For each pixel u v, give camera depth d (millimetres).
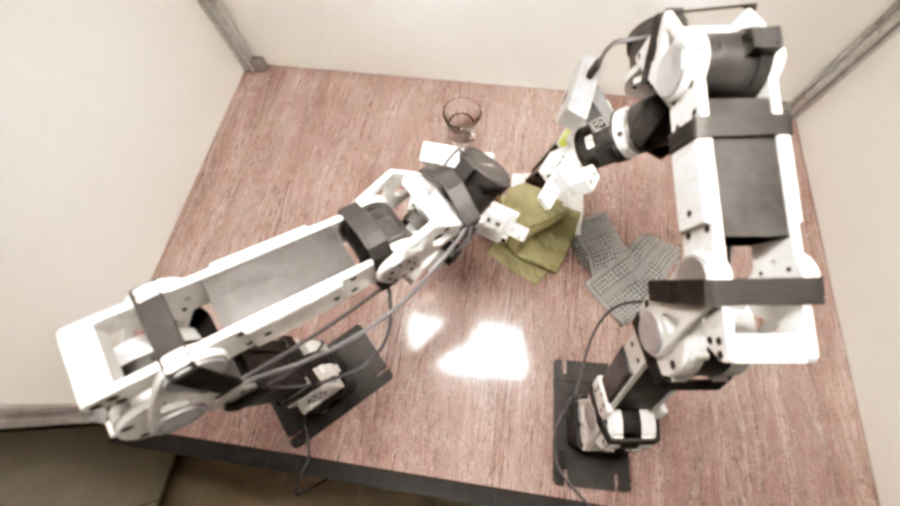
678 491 615
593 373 673
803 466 623
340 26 838
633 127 398
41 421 577
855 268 687
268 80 953
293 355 502
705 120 283
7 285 538
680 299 297
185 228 809
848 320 688
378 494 1355
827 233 752
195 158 846
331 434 658
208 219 815
